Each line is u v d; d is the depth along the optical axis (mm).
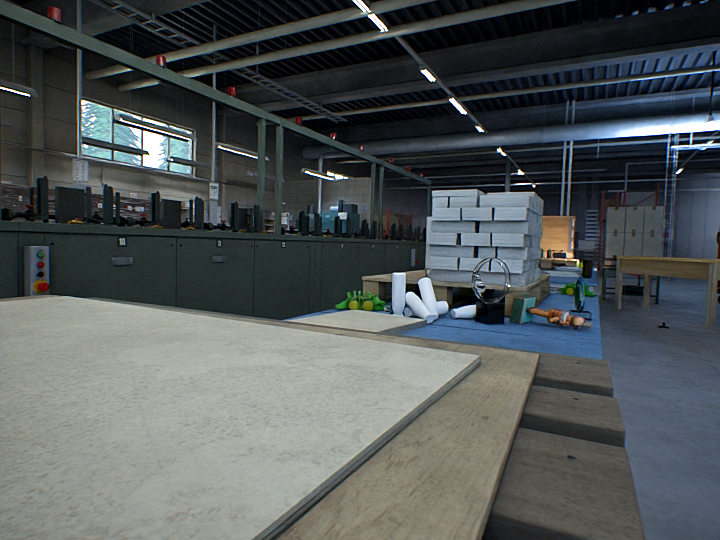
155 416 351
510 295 1997
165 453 292
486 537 280
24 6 8183
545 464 338
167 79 3004
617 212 7609
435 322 1797
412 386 444
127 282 2300
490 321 1781
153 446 301
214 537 211
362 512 251
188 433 323
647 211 7413
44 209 2263
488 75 9123
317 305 3902
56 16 2377
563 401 479
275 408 375
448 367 518
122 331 663
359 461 302
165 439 312
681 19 7718
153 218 2864
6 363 483
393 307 1880
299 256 3629
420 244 6107
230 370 481
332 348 594
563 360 655
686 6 7599
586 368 615
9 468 267
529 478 316
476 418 393
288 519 236
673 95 11661
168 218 3006
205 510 232
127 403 377
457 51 9396
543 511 277
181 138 8341
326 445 310
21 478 257
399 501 262
